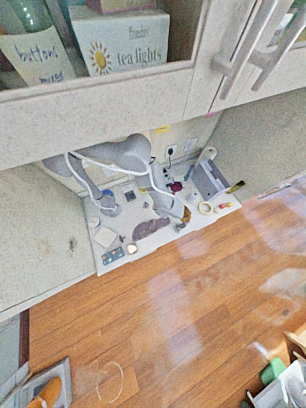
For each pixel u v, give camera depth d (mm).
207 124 645
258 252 1405
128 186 740
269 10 78
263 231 1512
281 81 185
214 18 95
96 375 984
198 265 1339
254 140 532
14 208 308
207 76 132
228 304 1194
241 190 692
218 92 156
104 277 1279
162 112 148
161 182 279
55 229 419
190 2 137
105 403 924
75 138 132
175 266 1332
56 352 1037
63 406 892
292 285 1270
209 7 90
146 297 1209
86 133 132
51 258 356
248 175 619
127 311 1161
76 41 199
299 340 1003
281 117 426
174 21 165
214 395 948
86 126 126
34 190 397
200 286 1255
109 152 210
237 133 589
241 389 963
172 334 1095
